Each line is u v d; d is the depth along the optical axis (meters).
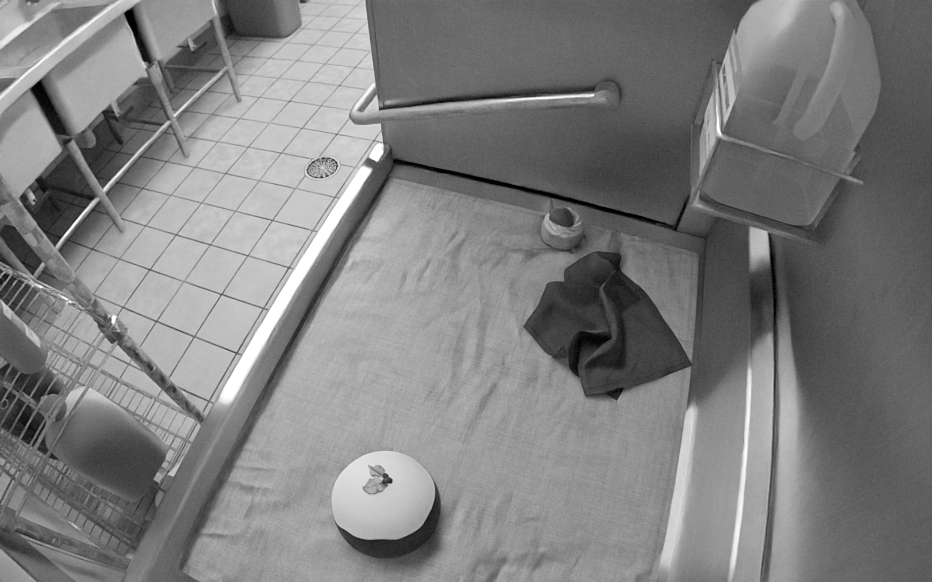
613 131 0.875
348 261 0.950
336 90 2.774
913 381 0.313
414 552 0.661
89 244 2.148
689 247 0.968
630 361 0.823
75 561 0.703
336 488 0.668
